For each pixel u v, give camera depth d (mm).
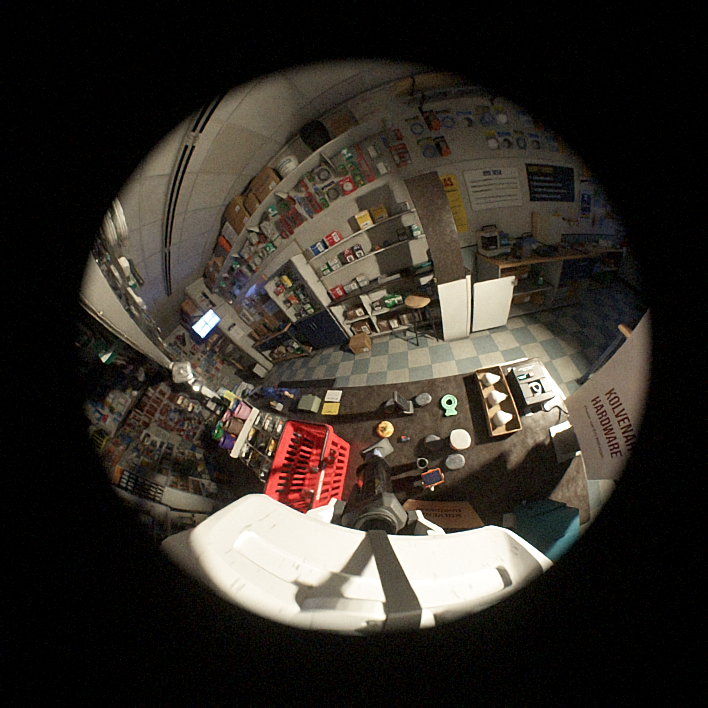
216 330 2656
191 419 2383
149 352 365
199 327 2019
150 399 1323
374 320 2223
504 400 407
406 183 709
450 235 909
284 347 3555
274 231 1538
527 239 842
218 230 1336
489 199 814
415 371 1682
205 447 2420
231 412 869
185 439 1979
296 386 2577
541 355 902
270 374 3543
